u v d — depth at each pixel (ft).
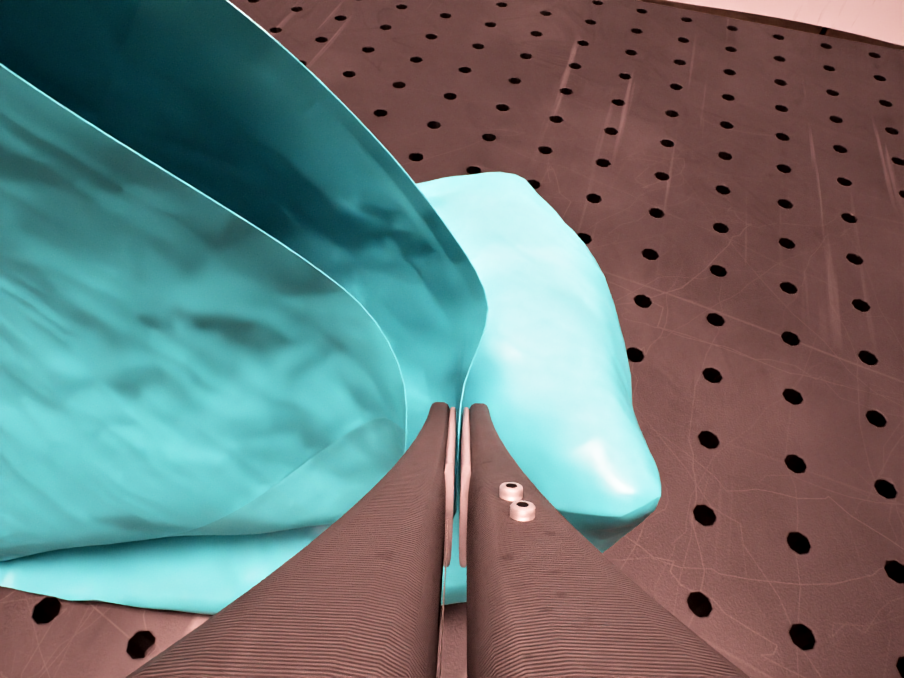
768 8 1.196
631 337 0.703
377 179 0.309
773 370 0.686
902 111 1.023
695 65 1.077
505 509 0.220
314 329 0.315
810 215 0.850
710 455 0.618
